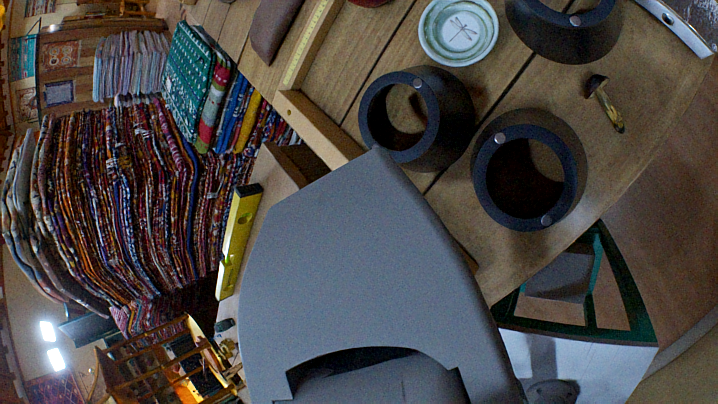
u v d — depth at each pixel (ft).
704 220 1.660
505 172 0.956
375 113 1.192
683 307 1.889
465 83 0.963
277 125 3.564
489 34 0.822
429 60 1.020
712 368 0.900
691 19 0.276
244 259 2.052
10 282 5.533
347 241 0.263
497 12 0.809
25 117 9.907
